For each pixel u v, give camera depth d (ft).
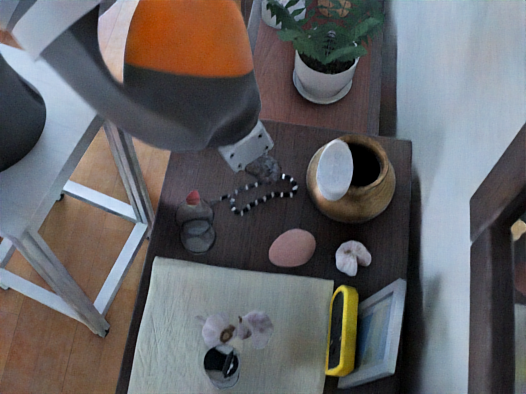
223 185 3.505
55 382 5.526
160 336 3.075
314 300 3.194
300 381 2.993
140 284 3.214
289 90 4.839
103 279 6.030
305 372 3.015
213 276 3.237
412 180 3.885
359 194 3.134
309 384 2.987
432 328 2.877
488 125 2.465
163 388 2.953
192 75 1.842
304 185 3.522
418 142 3.854
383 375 2.541
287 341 3.090
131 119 1.864
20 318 5.799
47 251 3.890
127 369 2.999
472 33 2.862
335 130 3.704
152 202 6.447
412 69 4.378
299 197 3.485
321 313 3.162
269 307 3.170
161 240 3.335
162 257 3.289
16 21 1.707
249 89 2.089
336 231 3.395
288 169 3.567
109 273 6.063
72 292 4.608
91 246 6.190
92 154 6.695
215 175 3.533
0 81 3.333
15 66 4.050
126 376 2.982
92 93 1.824
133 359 3.025
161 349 3.044
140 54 1.871
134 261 6.133
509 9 2.334
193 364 3.018
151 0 1.861
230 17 1.878
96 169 6.609
